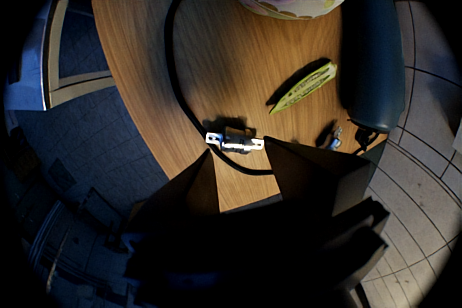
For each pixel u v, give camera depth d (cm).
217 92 14.2
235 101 15.0
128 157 104.9
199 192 6.3
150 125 14.5
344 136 20.7
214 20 10.2
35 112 49.4
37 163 68.4
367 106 11.6
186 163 18.0
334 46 12.7
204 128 16.0
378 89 9.7
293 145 7.4
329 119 18.3
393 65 7.4
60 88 11.7
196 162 8.2
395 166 23.0
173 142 16.2
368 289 26.7
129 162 107.6
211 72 13.0
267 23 10.9
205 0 8.8
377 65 8.8
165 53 10.7
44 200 78.5
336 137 17.6
